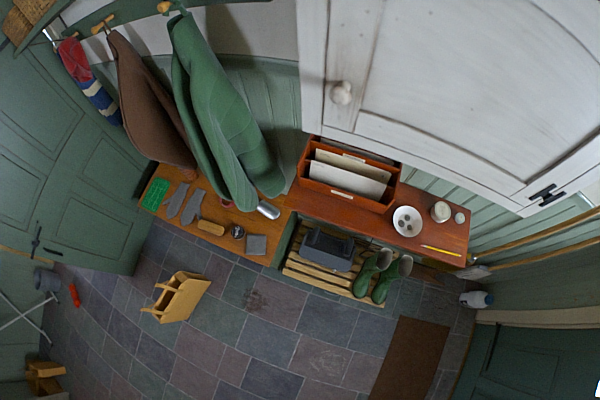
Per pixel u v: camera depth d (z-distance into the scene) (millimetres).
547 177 252
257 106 669
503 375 873
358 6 181
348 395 1304
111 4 296
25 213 564
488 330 1239
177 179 1365
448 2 138
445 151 340
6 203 432
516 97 190
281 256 1520
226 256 1658
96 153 997
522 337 883
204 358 1392
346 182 702
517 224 663
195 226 1257
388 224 723
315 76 305
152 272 1605
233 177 629
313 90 334
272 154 846
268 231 1245
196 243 1691
